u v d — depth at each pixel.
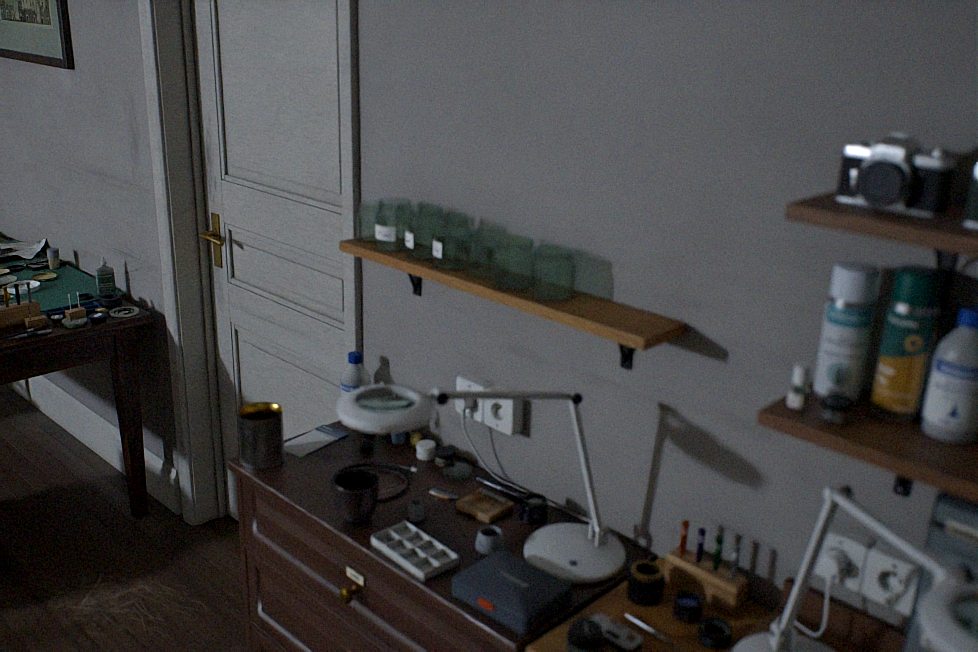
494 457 2.098
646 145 1.638
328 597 1.975
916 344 1.300
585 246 1.783
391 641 1.843
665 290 1.678
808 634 1.559
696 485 1.725
